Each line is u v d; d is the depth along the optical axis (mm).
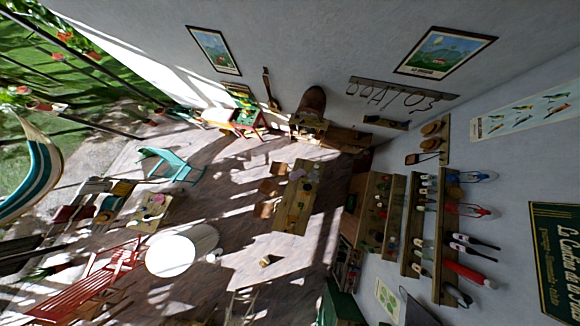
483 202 1138
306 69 1541
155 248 2088
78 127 3349
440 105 1670
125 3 1233
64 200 2904
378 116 2000
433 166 1677
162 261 2046
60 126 3299
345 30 1107
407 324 1284
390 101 1736
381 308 1724
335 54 1313
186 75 2058
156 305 2488
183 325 2368
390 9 938
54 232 2056
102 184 2356
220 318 2467
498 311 896
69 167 3088
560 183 834
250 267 2687
